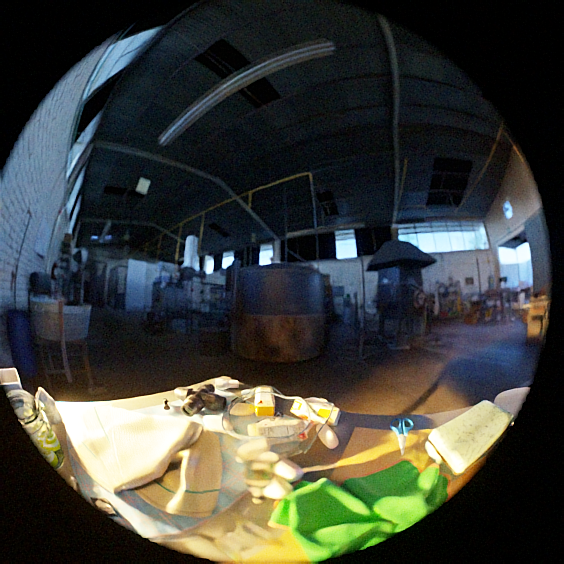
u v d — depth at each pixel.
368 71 1.392
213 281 13.488
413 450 0.117
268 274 2.486
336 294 8.138
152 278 10.236
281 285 2.441
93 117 1.086
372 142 3.904
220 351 2.800
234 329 2.799
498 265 3.081
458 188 3.659
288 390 1.649
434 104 1.334
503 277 2.244
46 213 1.074
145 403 0.295
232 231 10.822
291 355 2.322
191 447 0.191
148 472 0.091
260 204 8.114
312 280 2.592
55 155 0.602
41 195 0.691
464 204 4.044
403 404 0.970
